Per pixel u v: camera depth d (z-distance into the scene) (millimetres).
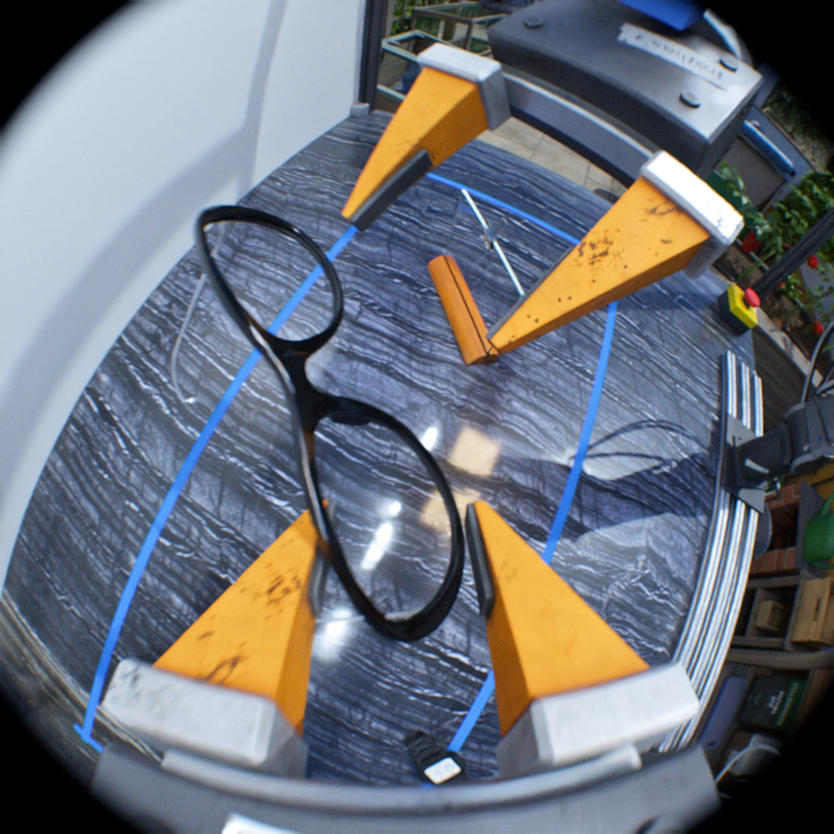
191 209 424
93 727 226
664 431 458
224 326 431
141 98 230
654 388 480
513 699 53
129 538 330
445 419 424
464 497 397
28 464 302
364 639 334
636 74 59
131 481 352
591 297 79
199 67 265
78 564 304
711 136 54
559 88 80
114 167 262
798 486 1100
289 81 420
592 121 79
